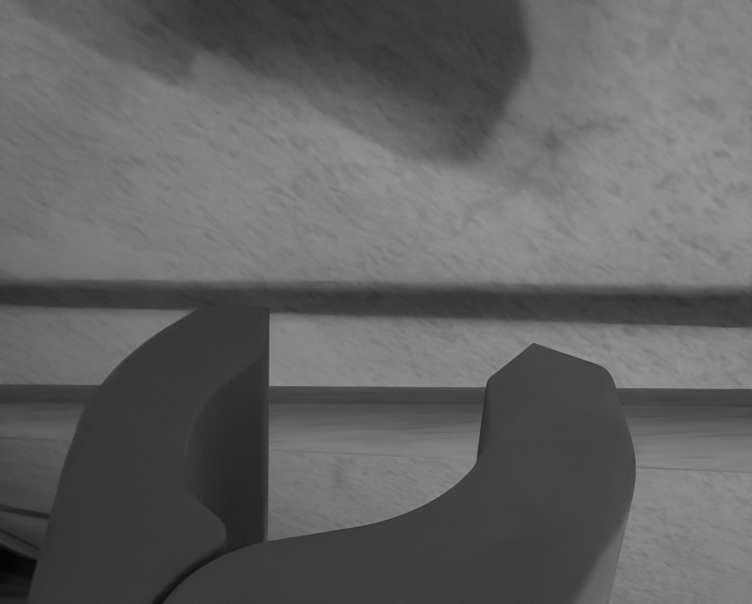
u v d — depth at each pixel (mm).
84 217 448
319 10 289
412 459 592
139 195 415
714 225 318
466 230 364
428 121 317
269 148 357
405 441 394
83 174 414
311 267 424
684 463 343
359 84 312
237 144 361
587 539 188
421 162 337
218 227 419
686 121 282
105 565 172
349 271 417
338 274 422
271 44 308
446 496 192
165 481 187
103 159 399
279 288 450
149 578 171
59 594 167
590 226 339
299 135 345
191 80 336
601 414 223
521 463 202
